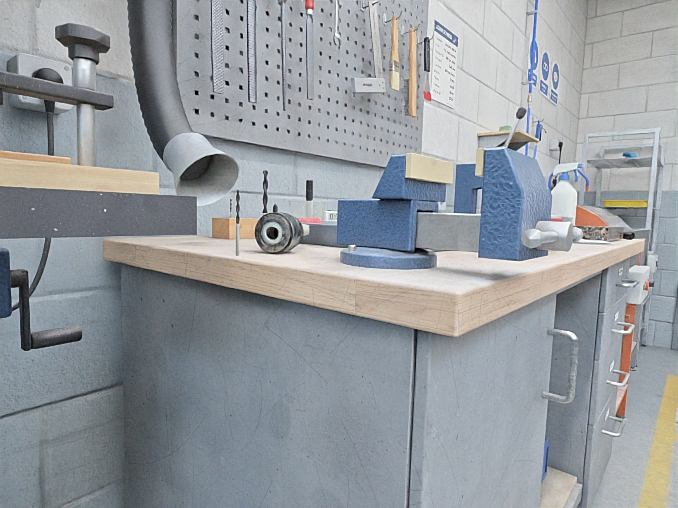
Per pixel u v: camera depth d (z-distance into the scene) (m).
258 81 1.036
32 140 0.719
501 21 2.192
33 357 0.747
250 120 1.027
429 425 0.410
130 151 0.842
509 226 0.394
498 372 0.549
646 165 3.189
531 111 2.671
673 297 3.281
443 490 0.448
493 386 0.539
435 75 1.717
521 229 0.390
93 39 0.363
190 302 0.652
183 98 0.893
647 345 3.390
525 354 0.634
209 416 0.635
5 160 0.270
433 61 1.696
